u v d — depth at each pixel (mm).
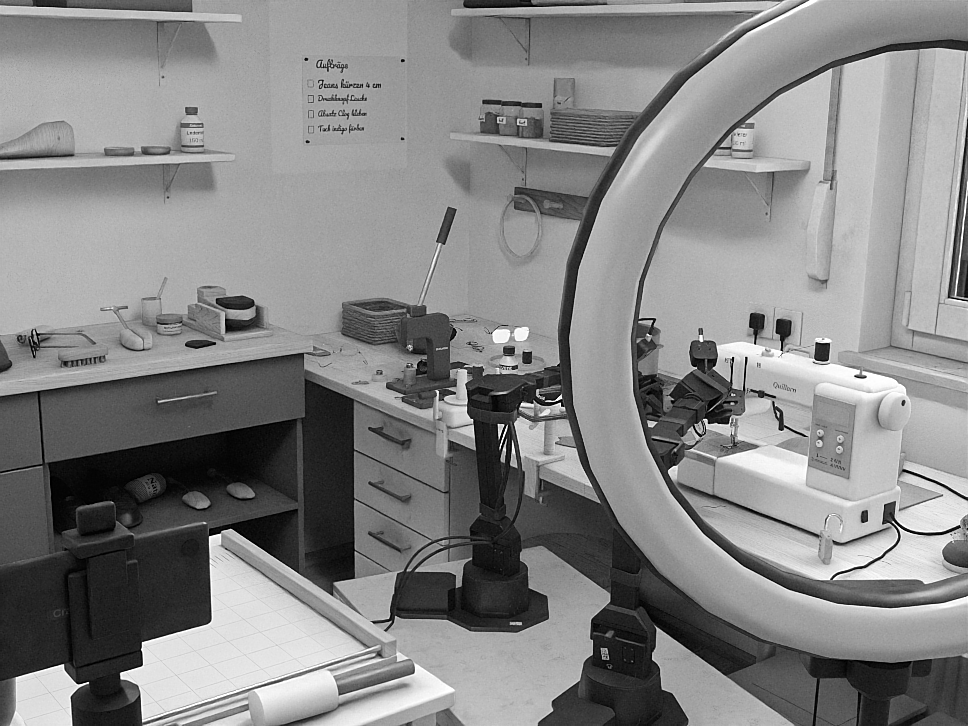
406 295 4029
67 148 3162
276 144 3638
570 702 1945
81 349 2959
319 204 3766
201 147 3374
